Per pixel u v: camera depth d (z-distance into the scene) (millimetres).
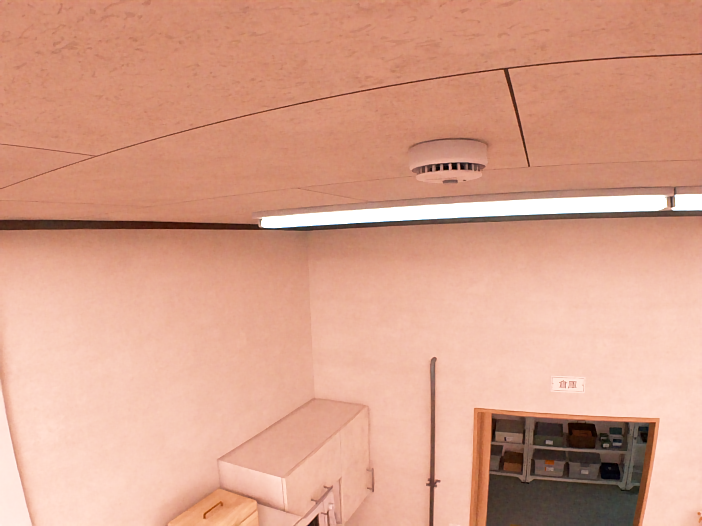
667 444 1876
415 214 1233
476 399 2316
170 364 1696
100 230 1410
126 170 575
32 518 1099
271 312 2353
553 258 2099
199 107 338
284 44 236
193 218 1585
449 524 2413
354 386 2637
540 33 220
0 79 225
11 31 174
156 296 1641
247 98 326
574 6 187
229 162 578
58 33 187
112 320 1451
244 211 1397
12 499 1021
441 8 199
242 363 2118
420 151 504
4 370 1081
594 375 2038
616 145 504
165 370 1670
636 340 1939
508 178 822
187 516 1452
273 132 436
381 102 352
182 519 1431
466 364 2329
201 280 1872
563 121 405
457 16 206
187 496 1730
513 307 2203
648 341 1912
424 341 2426
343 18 209
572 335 2079
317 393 2756
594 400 2041
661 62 241
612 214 1948
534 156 594
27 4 155
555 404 2131
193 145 467
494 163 654
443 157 488
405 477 2528
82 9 170
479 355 2295
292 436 2172
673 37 204
